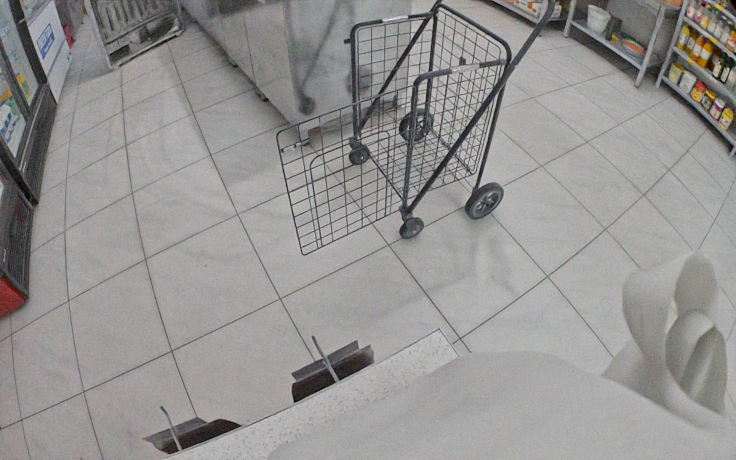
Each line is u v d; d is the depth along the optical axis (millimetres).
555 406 106
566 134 1945
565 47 2677
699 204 1659
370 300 1377
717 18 1650
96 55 2892
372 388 327
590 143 1910
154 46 2773
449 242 1520
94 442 1001
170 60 2548
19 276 1260
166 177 1762
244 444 294
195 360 1232
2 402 1002
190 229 1569
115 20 2279
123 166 1831
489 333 1292
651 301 112
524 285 1399
